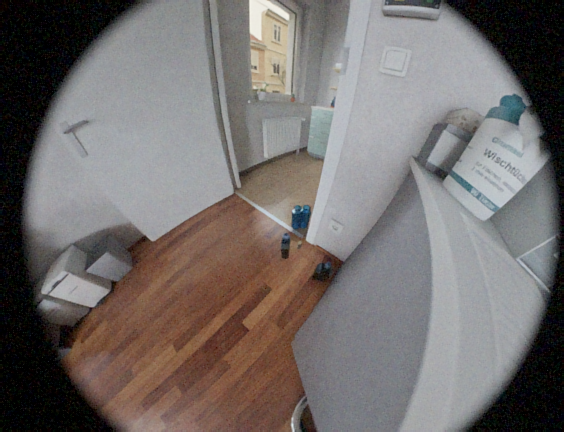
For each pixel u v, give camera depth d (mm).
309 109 1859
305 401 311
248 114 1176
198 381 338
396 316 103
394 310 113
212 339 510
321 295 740
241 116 1131
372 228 546
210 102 645
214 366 414
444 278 56
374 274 244
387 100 245
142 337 391
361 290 257
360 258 458
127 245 734
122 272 582
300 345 350
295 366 464
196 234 976
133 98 290
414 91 180
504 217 77
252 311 653
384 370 63
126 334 358
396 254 195
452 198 129
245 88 939
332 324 267
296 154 2243
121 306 454
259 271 826
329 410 63
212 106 675
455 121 123
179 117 565
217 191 1185
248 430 212
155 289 617
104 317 349
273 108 1361
